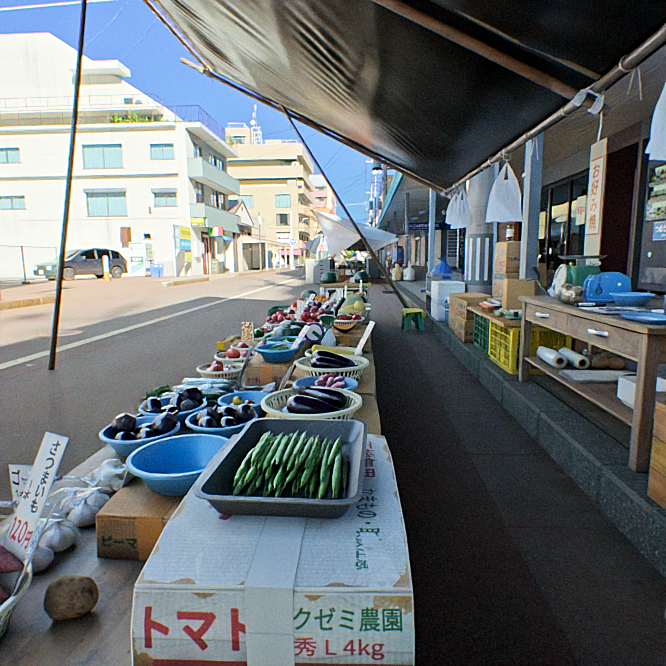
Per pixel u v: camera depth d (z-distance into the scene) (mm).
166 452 1014
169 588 486
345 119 4730
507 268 4526
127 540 841
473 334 4060
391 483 693
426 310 6604
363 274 5554
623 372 2329
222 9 3450
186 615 485
